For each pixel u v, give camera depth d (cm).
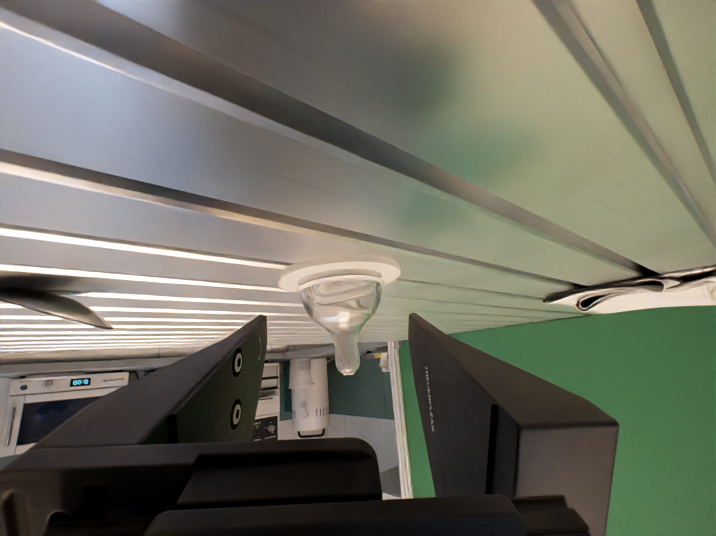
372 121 7.0
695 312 46.4
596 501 6.7
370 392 208.7
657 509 47.0
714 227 19.7
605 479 6.7
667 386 47.7
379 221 12.1
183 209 10.1
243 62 5.5
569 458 6.5
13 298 14.6
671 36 5.6
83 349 47.6
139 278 16.8
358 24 5.0
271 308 27.4
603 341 54.0
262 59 5.4
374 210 11.2
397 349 87.2
